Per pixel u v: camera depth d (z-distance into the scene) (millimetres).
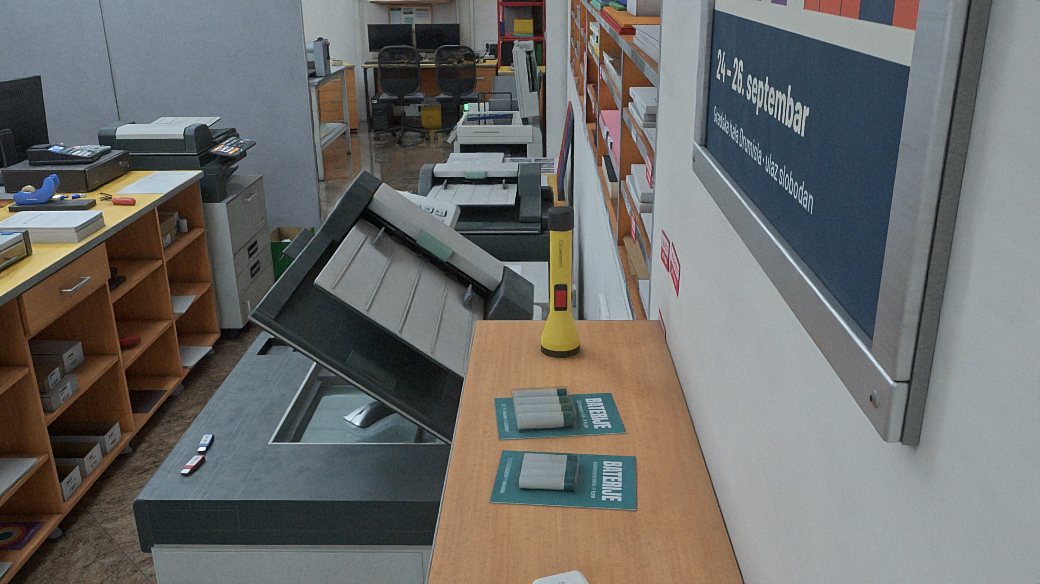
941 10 280
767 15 525
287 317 1474
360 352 1531
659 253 1070
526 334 1027
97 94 5492
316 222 5751
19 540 2849
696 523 681
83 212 3260
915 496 332
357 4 10260
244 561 1524
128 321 3863
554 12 5210
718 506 702
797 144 463
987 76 277
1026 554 255
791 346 498
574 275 4125
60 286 2940
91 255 3141
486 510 700
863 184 368
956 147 290
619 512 695
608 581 618
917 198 298
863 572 386
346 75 9805
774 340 535
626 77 1593
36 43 5392
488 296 1984
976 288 285
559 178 4367
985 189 279
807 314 423
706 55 700
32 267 2855
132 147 4221
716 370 716
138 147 4221
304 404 1871
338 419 1816
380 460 1597
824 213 419
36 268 2846
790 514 501
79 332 3358
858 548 392
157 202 3671
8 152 3941
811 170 439
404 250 1902
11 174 3758
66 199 3677
